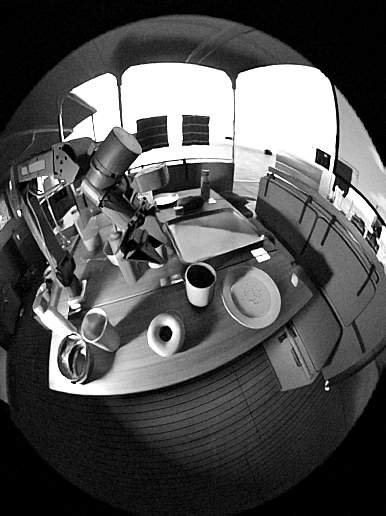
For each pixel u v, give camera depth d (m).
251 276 0.427
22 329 0.851
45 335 0.918
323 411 0.323
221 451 0.441
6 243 0.870
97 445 0.381
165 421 0.625
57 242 0.281
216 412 0.653
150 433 0.555
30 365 0.602
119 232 0.332
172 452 0.460
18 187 0.104
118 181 0.187
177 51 0.320
